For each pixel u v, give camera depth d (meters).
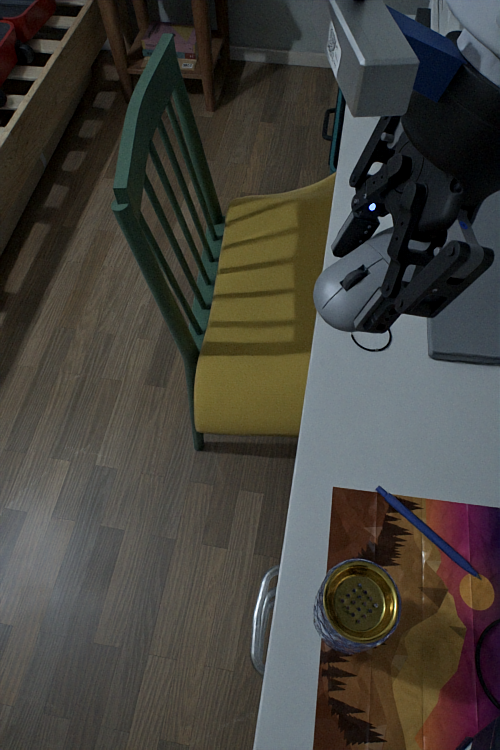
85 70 1.997
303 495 0.646
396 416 0.695
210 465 1.442
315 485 0.652
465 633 0.567
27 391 1.565
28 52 1.871
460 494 0.643
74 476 1.434
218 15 2.161
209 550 1.332
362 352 0.744
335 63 0.249
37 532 1.361
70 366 1.605
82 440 1.485
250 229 1.200
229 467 1.439
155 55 0.876
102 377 1.584
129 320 1.684
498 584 0.591
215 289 1.128
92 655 1.220
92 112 2.217
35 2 1.936
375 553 0.610
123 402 1.541
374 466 0.662
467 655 0.557
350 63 0.230
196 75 2.084
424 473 0.657
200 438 1.392
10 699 1.179
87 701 1.174
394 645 0.563
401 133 0.343
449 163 0.281
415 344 0.749
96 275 1.778
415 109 0.286
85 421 1.514
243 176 2.002
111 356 1.619
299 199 1.216
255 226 1.202
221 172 2.016
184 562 1.319
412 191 0.312
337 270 0.392
